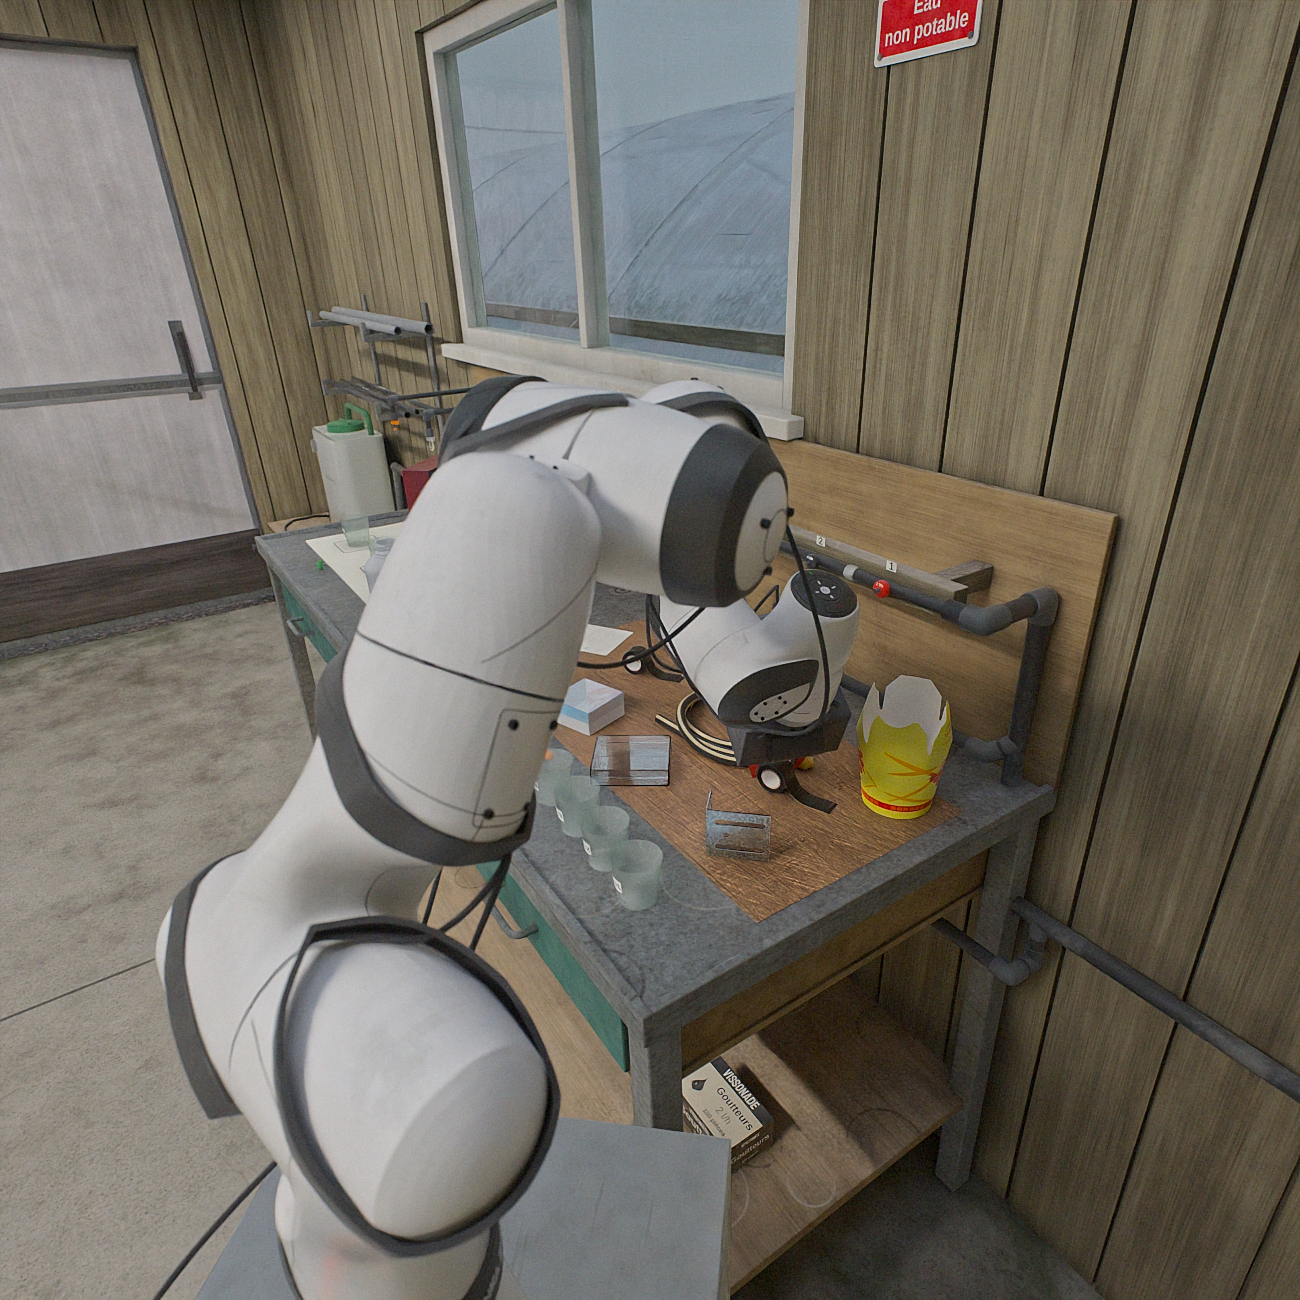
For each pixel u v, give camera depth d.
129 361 3.338
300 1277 0.465
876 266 1.133
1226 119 0.779
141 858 2.300
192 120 3.088
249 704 3.051
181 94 3.048
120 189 3.147
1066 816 1.119
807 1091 1.376
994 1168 1.434
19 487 3.291
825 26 1.103
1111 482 0.950
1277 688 0.868
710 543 0.442
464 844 0.403
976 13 0.936
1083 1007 1.184
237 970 0.412
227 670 3.301
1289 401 0.795
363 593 1.793
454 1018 0.381
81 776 2.667
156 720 2.968
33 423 3.246
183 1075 1.698
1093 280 0.909
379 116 2.405
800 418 1.320
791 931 0.882
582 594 0.421
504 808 0.413
